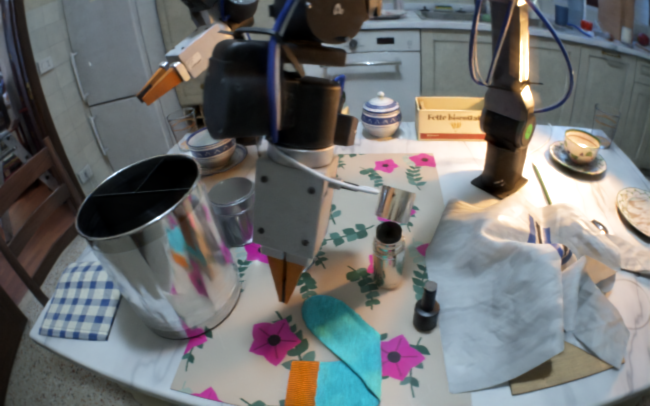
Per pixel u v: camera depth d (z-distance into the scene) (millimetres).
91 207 366
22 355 1085
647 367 255
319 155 288
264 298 444
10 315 1132
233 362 367
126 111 1890
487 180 582
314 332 393
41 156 774
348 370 348
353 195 613
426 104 788
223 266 406
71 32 1569
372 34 1560
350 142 368
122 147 2061
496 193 572
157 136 1976
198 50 498
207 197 386
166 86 483
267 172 297
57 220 2049
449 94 1691
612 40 1371
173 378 349
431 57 1589
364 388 328
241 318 419
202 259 366
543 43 1425
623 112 1517
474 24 327
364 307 419
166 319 366
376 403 311
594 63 1409
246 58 223
